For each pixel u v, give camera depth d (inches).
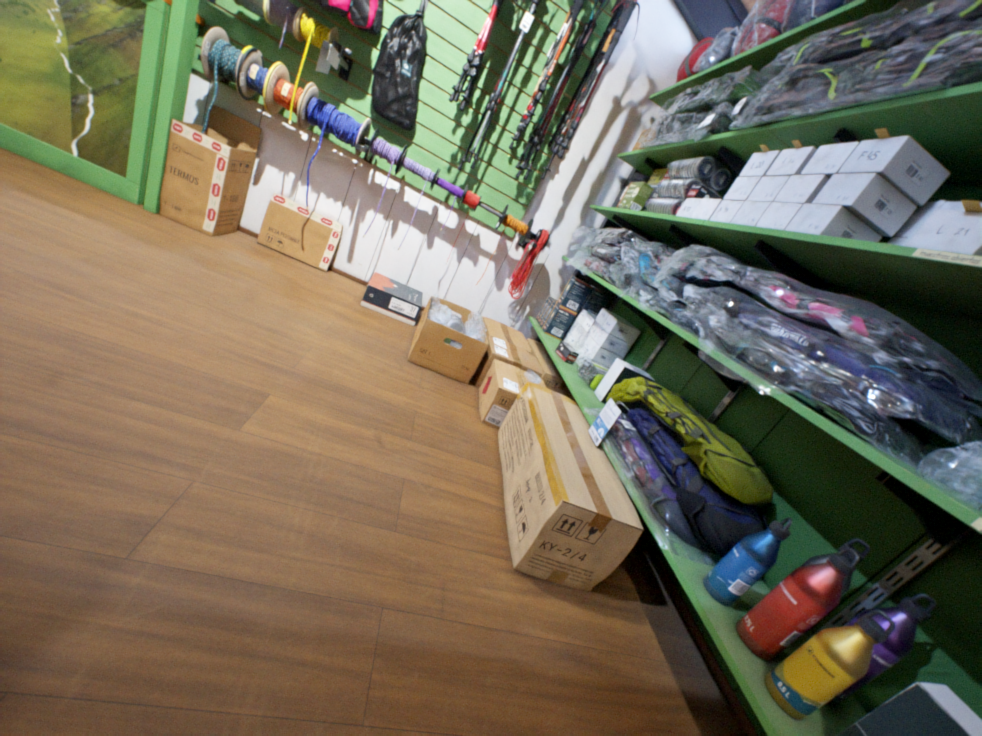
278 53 74.71
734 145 53.44
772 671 27.12
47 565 23.63
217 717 21.51
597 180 91.77
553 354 78.12
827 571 27.23
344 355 61.82
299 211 85.98
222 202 75.89
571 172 90.37
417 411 57.76
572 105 81.12
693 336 44.75
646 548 55.03
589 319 83.82
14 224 50.95
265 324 58.70
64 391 33.94
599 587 44.06
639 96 85.35
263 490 34.69
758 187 43.81
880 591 31.47
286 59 75.22
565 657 34.55
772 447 44.25
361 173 85.59
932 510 27.24
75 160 69.79
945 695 22.68
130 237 62.13
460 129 83.48
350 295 85.44
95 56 64.52
